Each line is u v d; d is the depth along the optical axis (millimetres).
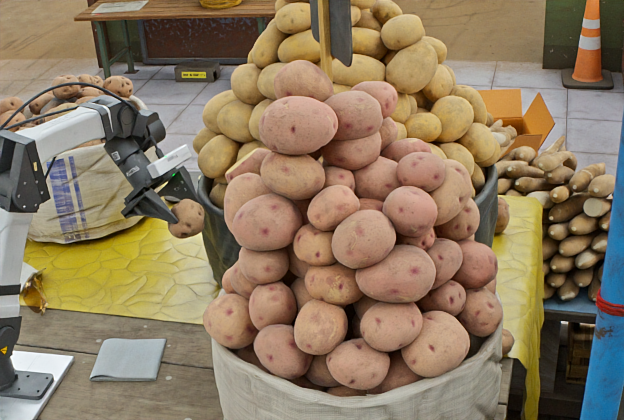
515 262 1884
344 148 1202
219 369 1384
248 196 1283
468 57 5203
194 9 5006
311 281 1213
